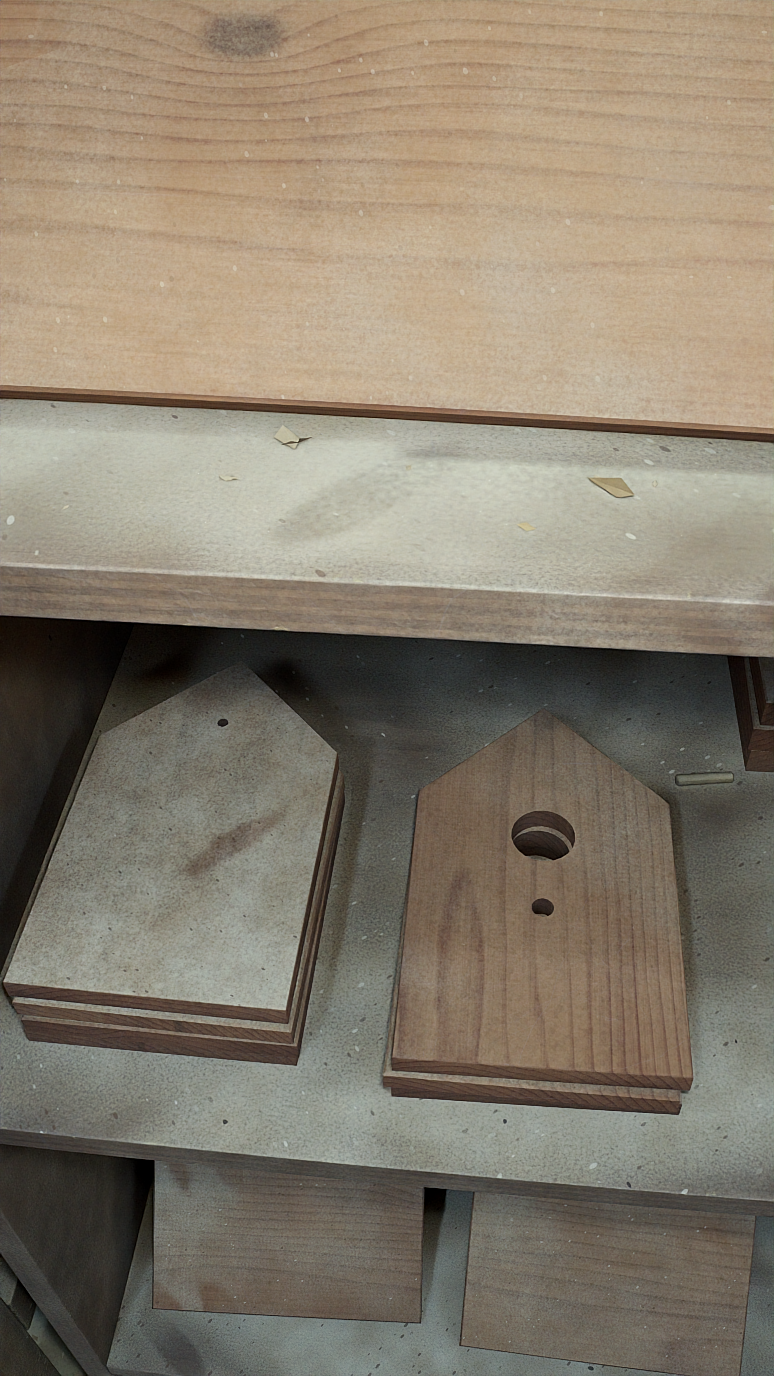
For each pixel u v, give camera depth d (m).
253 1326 0.813
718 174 0.314
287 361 0.327
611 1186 0.510
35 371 0.335
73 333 0.334
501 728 0.702
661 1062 0.509
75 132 0.335
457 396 0.322
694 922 0.604
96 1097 0.544
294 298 0.327
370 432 0.332
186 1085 0.547
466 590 0.285
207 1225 0.812
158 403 0.340
